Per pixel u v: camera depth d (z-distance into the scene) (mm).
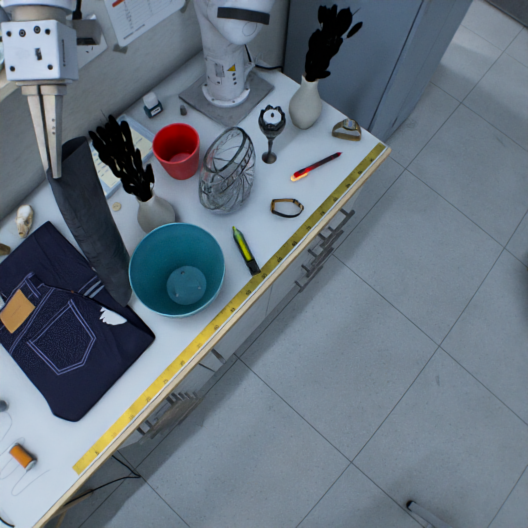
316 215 846
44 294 775
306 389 1456
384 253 1616
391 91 1149
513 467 1329
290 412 1432
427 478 1336
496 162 1748
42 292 776
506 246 1611
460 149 1773
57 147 438
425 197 1694
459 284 1564
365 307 1547
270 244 828
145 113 938
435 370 1459
